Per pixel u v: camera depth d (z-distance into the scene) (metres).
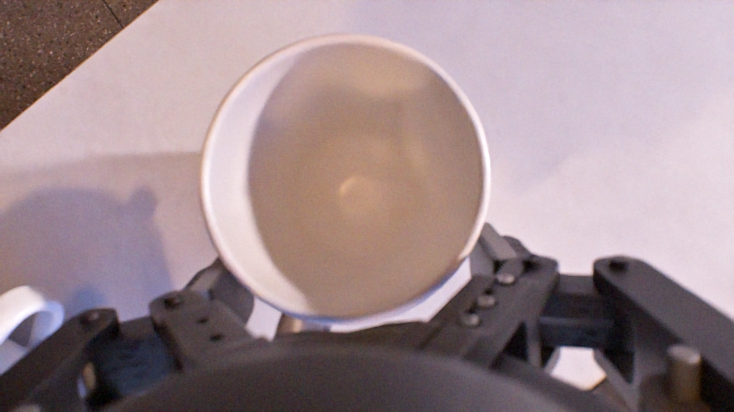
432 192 0.189
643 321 0.097
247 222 0.173
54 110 0.235
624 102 0.212
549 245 0.211
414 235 0.192
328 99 0.184
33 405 0.092
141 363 0.123
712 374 0.077
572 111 0.214
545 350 0.122
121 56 0.233
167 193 0.227
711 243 0.206
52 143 0.234
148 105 0.231
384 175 0.210
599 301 0.116
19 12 1.139
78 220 0.230
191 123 0.228
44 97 0.235
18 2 1.141
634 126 0.211
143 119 0.230
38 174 0.233
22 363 0.104
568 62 0.215
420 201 0.198
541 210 0.212
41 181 0.233
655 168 0.209
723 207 0.206
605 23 0.215
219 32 0.230
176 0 0.233
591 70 0.214
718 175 0.207
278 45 0.227
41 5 1.135
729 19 0.211
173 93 0.230
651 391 0.084
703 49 0.211
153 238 0.226
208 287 0.137
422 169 0.194
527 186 0.213
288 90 0.170
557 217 0.212
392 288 0.168
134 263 0.226
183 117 0.229
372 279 0.181
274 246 0.181
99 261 0.228
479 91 0.218
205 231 0.224
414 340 0.080
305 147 0.199
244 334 0.094
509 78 0.217
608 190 0.210
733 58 0.209
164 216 0.226
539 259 0.122
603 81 0.214
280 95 0.170
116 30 1.115
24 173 0.234
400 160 0.204
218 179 0.158
